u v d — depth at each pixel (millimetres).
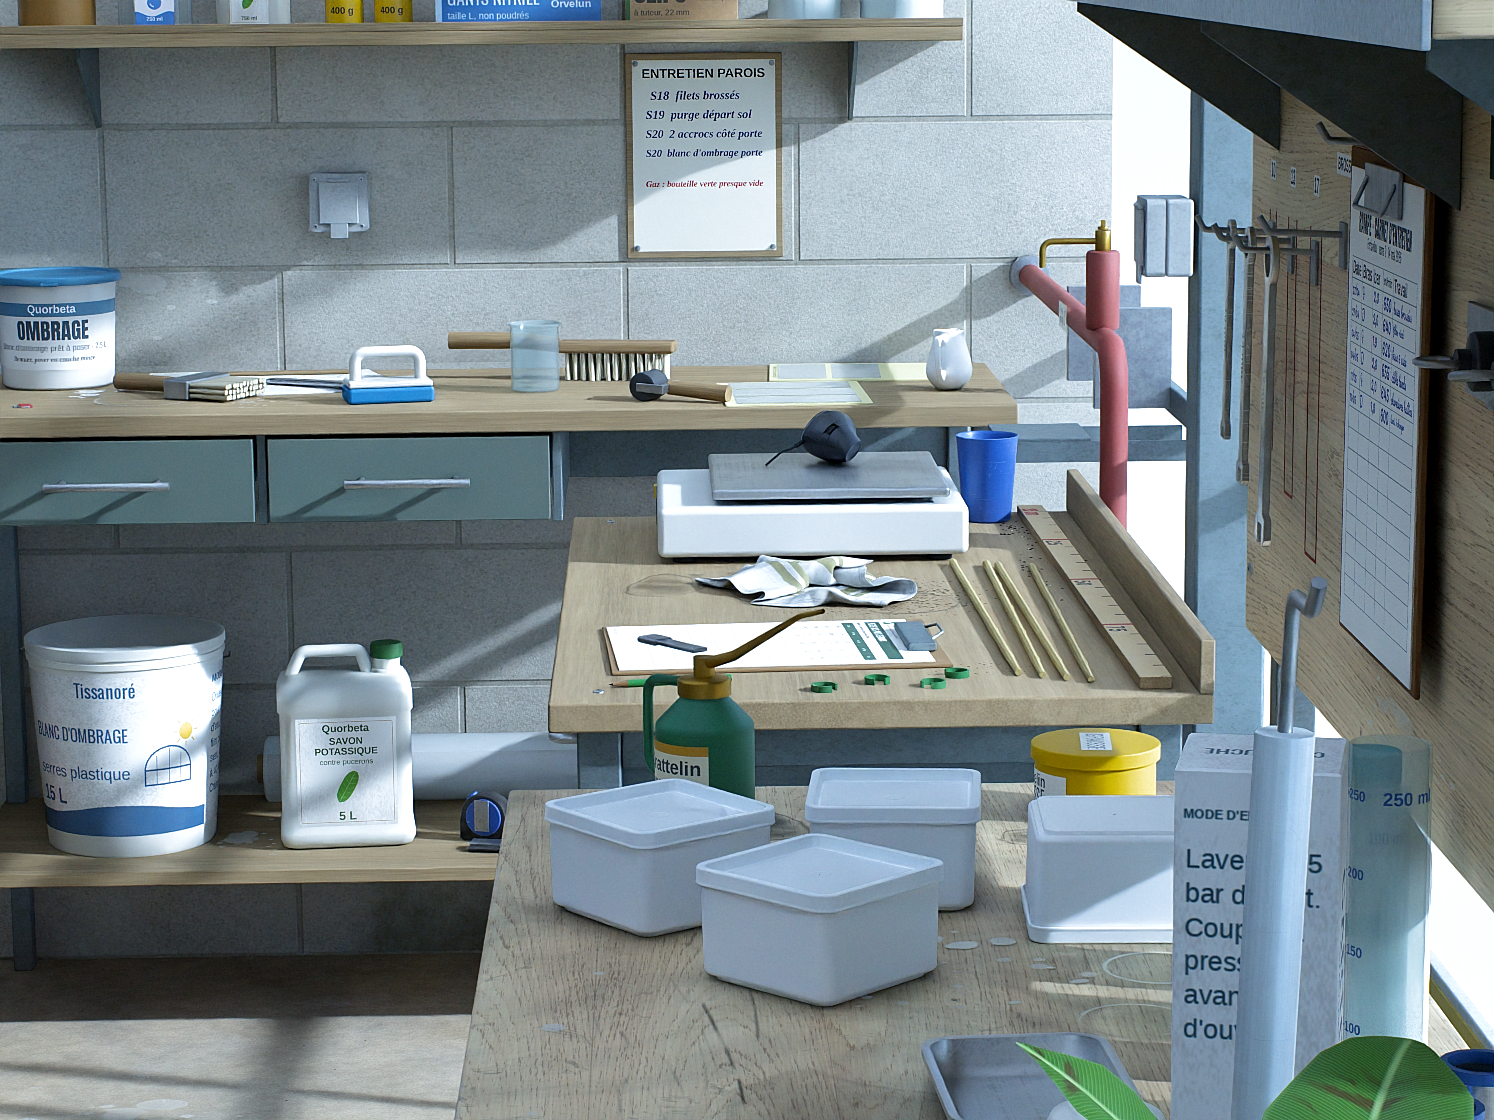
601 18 5209
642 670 3312
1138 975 2233
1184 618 3297
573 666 3350
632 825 2354
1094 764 2597
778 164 5248
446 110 5225
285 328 5274
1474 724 1961
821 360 5304
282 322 5272
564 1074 2047
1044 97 5247
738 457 4123
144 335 5270
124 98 5209
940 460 5289
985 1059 2036
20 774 5316
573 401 4890
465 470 4818
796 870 2235
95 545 5322
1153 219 3847
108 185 5230
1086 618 3565
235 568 5334
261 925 5430
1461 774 1995
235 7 5069
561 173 5246
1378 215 2071
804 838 2291
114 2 5185
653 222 5257
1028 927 2318
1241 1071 1283
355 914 5431
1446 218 2014
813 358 5304
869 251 5278
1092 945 2300
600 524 4166
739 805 2396
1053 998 2186
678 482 4063
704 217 5257
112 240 5244
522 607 5356
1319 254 2402
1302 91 1964
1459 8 1285
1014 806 2671
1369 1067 1191
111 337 5101
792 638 3451
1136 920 2302
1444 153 1972
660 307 5284
